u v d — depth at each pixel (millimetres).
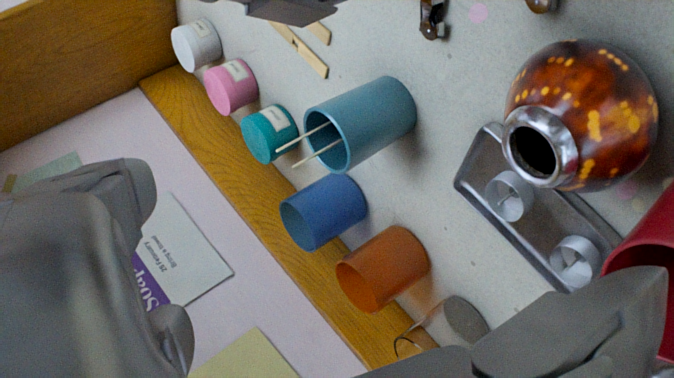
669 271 305
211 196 780
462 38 395
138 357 56
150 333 76
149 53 840
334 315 683
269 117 671
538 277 460
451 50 411
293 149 726
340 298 697
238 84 696
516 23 349
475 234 504
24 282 58
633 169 278
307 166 718
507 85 384
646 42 280
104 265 67
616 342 78
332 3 243
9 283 58
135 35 793
